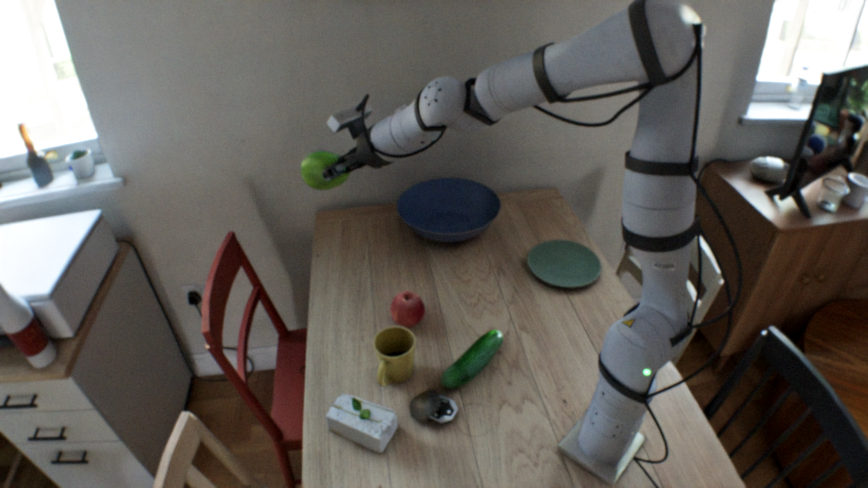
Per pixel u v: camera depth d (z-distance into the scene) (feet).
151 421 4.732
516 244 4.495
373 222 4.825
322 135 4.608
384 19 4.041
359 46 4.151
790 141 5.533
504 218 4.836
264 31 3.920
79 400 3.639
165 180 4.582
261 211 4.997
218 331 3.454
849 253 4.856
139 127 4.202
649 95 1.828
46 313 3.394
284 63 4.124
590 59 1.693
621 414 2.391
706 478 2.610
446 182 4.948
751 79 4.910
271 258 5.381
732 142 5.409
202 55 3.935
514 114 4.797
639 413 2.390
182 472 2.548
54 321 3.456
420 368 3.384
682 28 1.445
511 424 3.006
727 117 5.181
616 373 2.276
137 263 4.945
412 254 4.407
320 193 4.989
